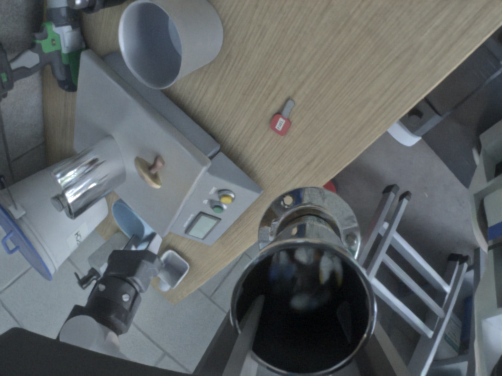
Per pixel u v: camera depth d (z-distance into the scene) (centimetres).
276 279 12.7
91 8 35.9
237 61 38.3
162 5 29.9
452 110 87.4
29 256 69.5
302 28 31.9
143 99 42.0
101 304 48.2
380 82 30.9
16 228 58.6
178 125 44.1
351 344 6.6
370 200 143.0
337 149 38.0
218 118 45.1
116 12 43.5
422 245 140.3
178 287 86.8
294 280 14.6
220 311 109.8
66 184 41.7
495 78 76.4
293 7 31.0
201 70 41.9
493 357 35.2
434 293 136.3
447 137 93.7
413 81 29.0
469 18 23.1
